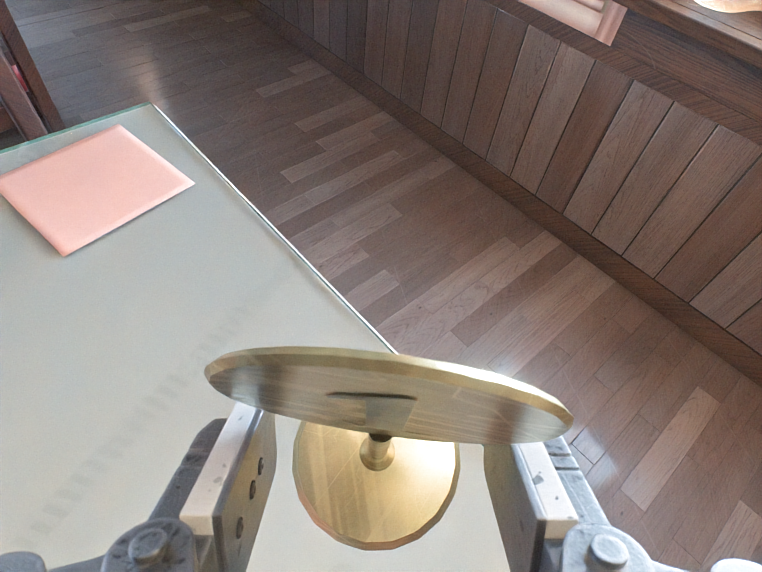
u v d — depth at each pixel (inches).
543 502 3.17
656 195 52.08
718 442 49.35
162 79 79.47
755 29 40.31
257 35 90.87
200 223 22.25
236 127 73.54
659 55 45.21
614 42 47.62
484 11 56.75
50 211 21.53
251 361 2.40
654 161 50.45
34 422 16.22
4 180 22.42
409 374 2.18
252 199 64.54
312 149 71.98
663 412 50.86
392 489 6.23
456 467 6.55
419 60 68.30
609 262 60.74
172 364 17.92
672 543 43.11
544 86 55.77
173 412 16.84
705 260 51.56
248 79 81.69
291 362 2.28
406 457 6.37
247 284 20.41
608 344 55.47
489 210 67.34
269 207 63.91
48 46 82.38
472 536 15.29
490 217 66.50
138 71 80.25
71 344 18.05
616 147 52.81
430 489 6.32
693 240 51.47
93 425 16.33
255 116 75.63
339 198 66.13
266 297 20.10
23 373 17.21
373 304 55.94
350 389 2.62
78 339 18.19
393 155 72.81
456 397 2.45
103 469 15.52
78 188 22.53
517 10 53.43
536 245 64.04
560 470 3.71
